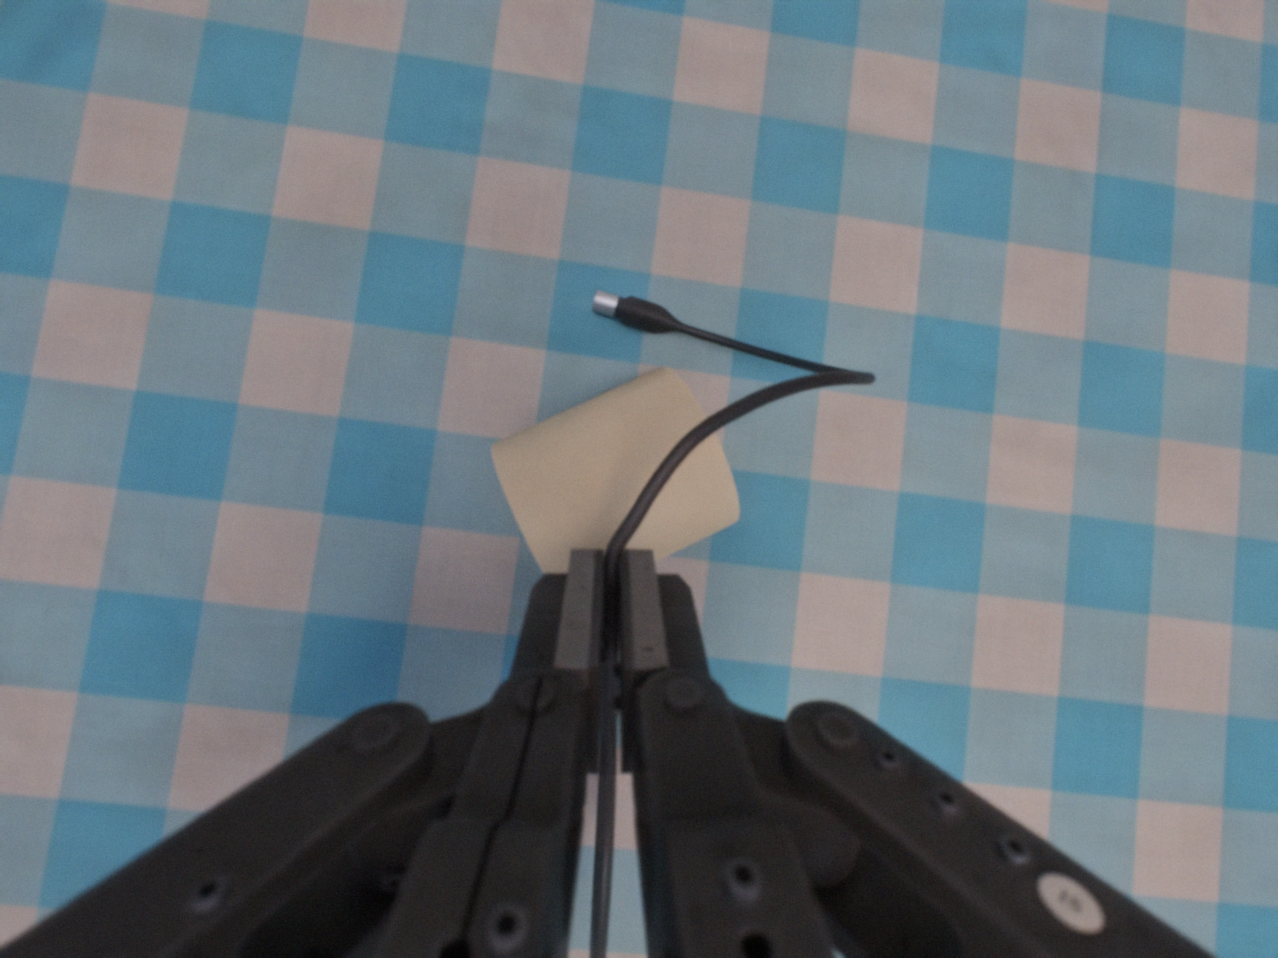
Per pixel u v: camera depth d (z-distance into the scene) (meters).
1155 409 0.210
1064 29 0.217
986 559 0.202
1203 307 0.214
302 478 0.187
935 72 0.212
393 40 0.198
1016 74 0.215
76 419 0.183
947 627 0.200
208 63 0.193
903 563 0.200
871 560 0.199
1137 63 0.218
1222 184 0.218
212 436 0.186
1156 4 0.221
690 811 0.057
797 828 0.065
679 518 0.146
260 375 0.188
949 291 0.207
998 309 0.208
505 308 0.195
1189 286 0.214
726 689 0.193
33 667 0.178
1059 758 0.200
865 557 0.199
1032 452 0.206
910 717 0.197
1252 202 0.218
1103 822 0.199
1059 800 0.199
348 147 0.195
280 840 0.053
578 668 0.077
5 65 0.189
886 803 0.058
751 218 0.204
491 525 0.191
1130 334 0.211
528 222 0.198
